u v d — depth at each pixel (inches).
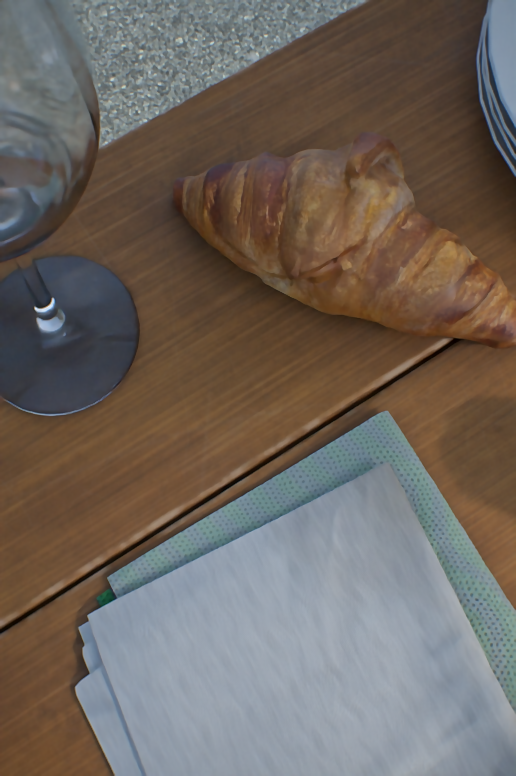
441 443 16.07
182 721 14.35
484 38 17.17
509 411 16.24
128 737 14.45
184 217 17.50
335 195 15.17
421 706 14.38
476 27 18.81
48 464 16.01
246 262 16.34
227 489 15.89
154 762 14.24
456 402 16.30
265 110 18.23
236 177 16.01
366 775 14.08
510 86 16.64
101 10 61.86
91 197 17.65
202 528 15.54
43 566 15.46
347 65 18.54
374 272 15.48
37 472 15.97
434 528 15.28
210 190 16.19
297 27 61.29
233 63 60.44
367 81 18.42
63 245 17.34
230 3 61.95
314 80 18.44
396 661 14.60
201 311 16.89
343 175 15.35
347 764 14.13
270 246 15.59
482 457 15.98
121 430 16.19
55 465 16.00
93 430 16.20
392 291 15.55
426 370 16.49
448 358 16.56
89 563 15.48
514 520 15.63
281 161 16.10
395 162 16.44
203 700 14.44
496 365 16.51
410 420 16.20
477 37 18.73
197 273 17.13
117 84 60.00
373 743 14.22
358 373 16.49
